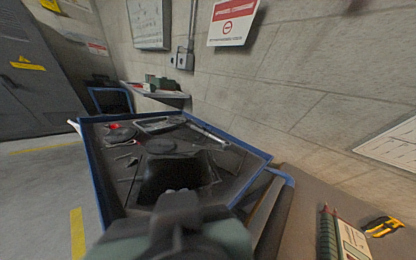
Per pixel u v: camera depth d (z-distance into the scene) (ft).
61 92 3.682
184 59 1.903
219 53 1.617
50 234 2.022
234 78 1.599
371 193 1.077
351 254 0.639
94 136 1.155
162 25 1.980
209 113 2.219
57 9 3.897
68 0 3.986
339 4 0.831
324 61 0.979
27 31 2.704
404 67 0.752
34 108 3.539
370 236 0.797
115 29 3.947
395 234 0.868
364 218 0.947
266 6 1.103
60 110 3.939
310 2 0.916
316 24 0.936
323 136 1.166
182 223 0.172
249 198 2.082
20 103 3.304
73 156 3.618
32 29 2.727
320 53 0.978
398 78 0.780
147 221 0.216
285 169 1.365
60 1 3.912
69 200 2.533
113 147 1.047
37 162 3.214
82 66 5.183
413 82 0.750
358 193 1.141
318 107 1.111
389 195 1.004
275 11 1.073
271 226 0.617
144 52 3.121
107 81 5.186
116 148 1.055
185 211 0.180
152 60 2.982
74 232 2.097
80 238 2.043
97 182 0.709
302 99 1.173
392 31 0.736
